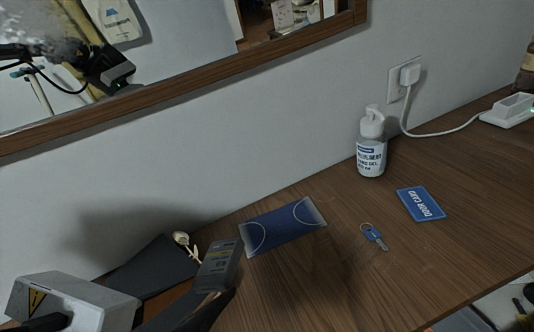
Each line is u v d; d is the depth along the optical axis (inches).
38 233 19.89
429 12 22.44
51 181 18.35
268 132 22.56
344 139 26.29
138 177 20.36
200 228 24.44
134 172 20.05
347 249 19.45
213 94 19.17
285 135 23.38
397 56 23.49
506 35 26.95
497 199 19.97
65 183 18.73
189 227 24.75
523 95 25.53
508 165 22.02
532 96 24.87
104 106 16.49
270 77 20.11
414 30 22.78
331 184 24.75
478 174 21.97
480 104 28.64
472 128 26.17
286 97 21.48
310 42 19.15
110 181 19.75
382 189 22.93
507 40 27.36
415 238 18.99
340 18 19.10
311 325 16.33
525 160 22.05
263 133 22.42
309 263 19.30
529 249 17.05
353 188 23.76
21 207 18.56
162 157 20.22
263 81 20.06
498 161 22.53
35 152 17.15
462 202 20.36
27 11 13.69
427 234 19.03
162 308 11.95
